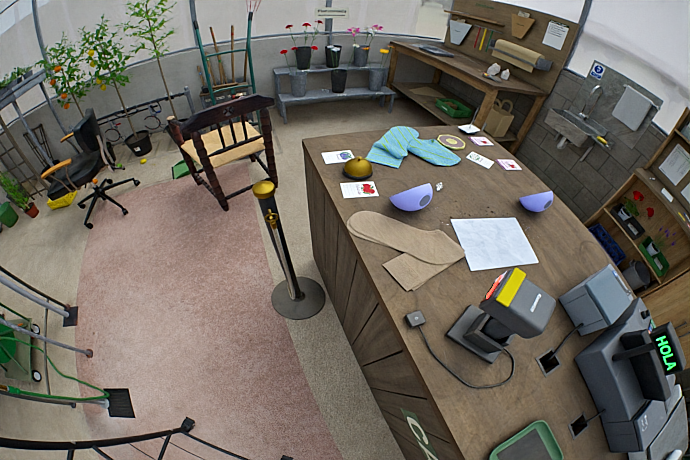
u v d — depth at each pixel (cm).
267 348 118.6
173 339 114.7
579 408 31.4
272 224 69.4
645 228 122.3
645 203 119.1
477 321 43.3
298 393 104.6
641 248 112.6
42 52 95.8
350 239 60.0
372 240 58.2
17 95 81.4
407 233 59.7
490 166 80.5
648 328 35.6
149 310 123.3
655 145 98.9
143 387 93.0
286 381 108.2
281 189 191.6
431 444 43.4
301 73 227.6
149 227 161.6
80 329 105.1
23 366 63.4
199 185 191.1
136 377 95.8
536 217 66.6
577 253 58.8
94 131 121.7
